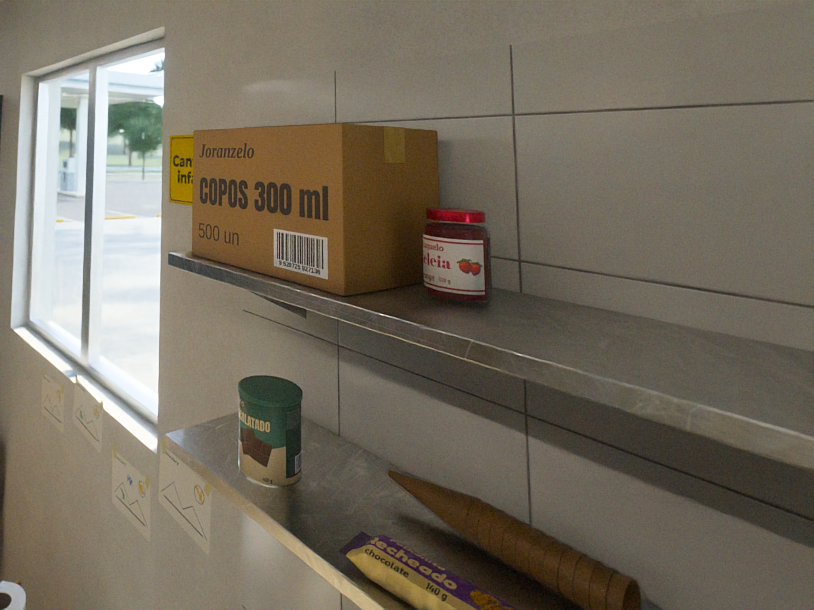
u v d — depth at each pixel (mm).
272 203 792
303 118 1075
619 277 647
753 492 548
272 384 867
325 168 715
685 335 556
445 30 845
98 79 2038
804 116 536
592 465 657
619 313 634
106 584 1593
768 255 550
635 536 621
